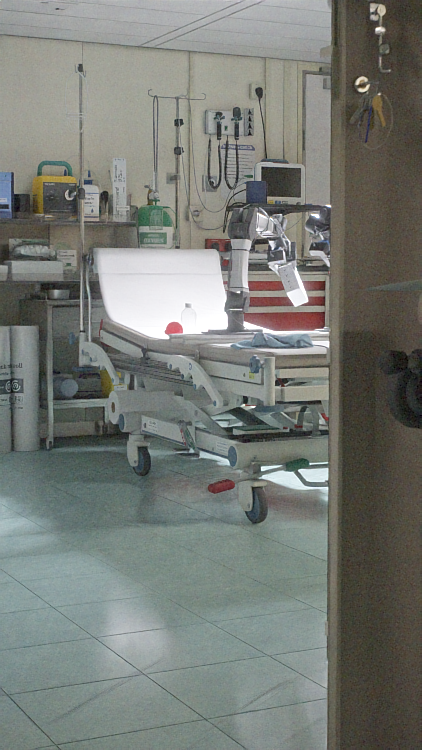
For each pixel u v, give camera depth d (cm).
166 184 664.5
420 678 203.4
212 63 671.4
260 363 388.0
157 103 647.7
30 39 626.6
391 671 205.1
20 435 593.7
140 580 340.0
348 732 203.2
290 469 417.8
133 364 501.3
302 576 344.4
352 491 200.3
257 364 386.1
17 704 241.0
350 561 201.0
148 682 254.0
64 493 477.7
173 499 464.7
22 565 357.8
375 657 204.4
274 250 484.3
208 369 439.4
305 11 566.6
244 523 419.1
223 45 649.3
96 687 250.9
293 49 660.6
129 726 229.1
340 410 198.1
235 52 669.4
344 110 194.6
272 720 232.2
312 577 343.5
